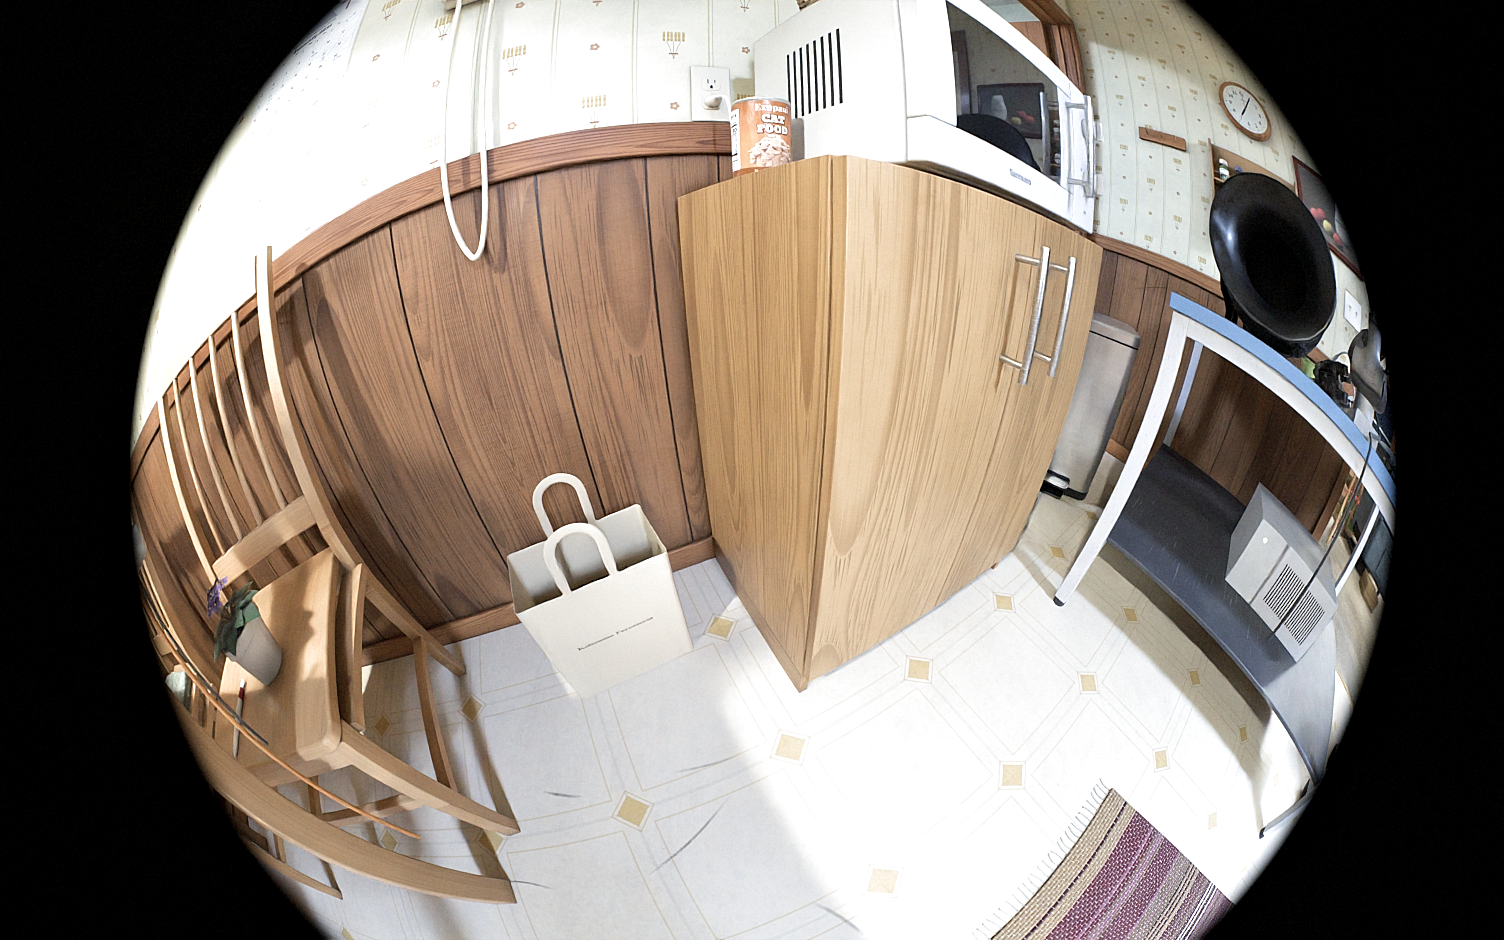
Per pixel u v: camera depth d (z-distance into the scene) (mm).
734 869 418
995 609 814
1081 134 309
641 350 662
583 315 581
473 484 616
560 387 623
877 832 458
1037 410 553
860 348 318
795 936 311
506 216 432
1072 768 462
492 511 661
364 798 323
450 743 524
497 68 268
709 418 693
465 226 404
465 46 205
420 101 229
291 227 188
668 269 608
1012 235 332
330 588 309
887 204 256
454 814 304
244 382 182
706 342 596
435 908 200
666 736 619
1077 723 537
